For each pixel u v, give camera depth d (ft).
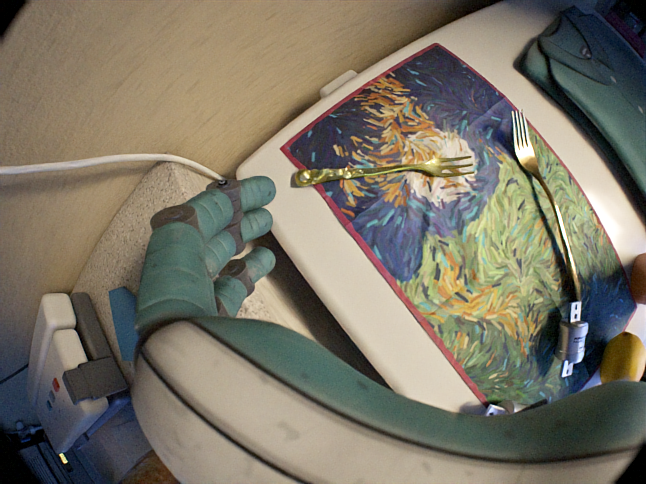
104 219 0.706
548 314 0.500
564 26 0.543
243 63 0.640
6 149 0.241
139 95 0.489
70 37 0.224
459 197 0.597
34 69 0.199
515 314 0.525
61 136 0.375
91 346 0.562
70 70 0.282
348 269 0.632
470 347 0.540
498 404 0.483
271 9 0.520
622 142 0.426
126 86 0.438
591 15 0.465
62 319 0.507
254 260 0.376
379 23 0.782
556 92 0.535
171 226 0.195
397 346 0.582
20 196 0.348
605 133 0.445
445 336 0.559
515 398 0.482
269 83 0.781
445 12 0.874
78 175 0.500
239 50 0.589
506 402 0.463
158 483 0.178
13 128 0.233
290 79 0.824
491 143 0.594
